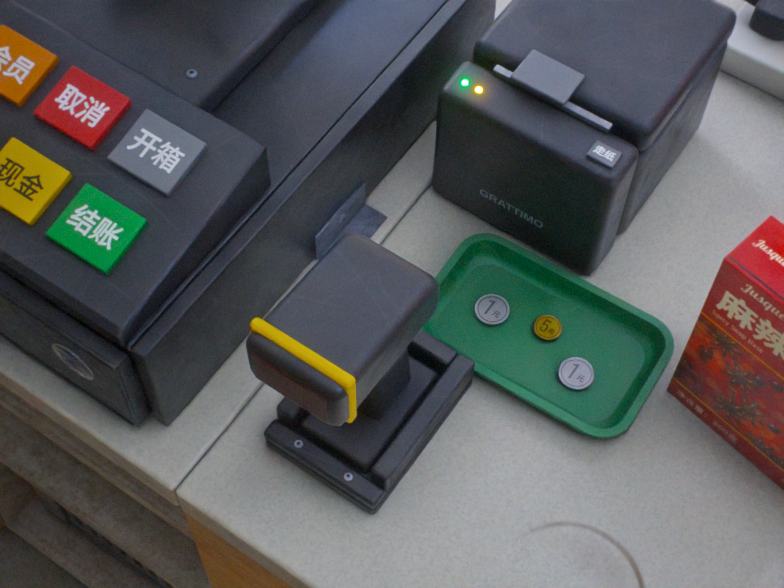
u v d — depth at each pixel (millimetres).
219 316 829
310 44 896
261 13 881
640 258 927
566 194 849
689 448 849
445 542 814
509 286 912
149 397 821
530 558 809
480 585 800
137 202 789
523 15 875
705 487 835
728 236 938
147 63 857
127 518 1326
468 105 846
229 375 875
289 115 863
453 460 843
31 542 1636
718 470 841
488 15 973
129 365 785
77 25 874
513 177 871
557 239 895
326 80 879
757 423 807
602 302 894
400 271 713
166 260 771
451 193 934
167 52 862
